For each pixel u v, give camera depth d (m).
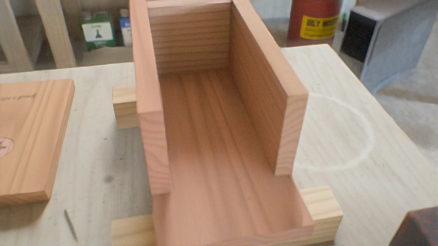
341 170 0.463
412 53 1.988
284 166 0.362
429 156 1.636
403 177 0.456
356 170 0.464
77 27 2.315
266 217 0.333
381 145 0.498
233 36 0.465
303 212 0.338
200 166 0.378
